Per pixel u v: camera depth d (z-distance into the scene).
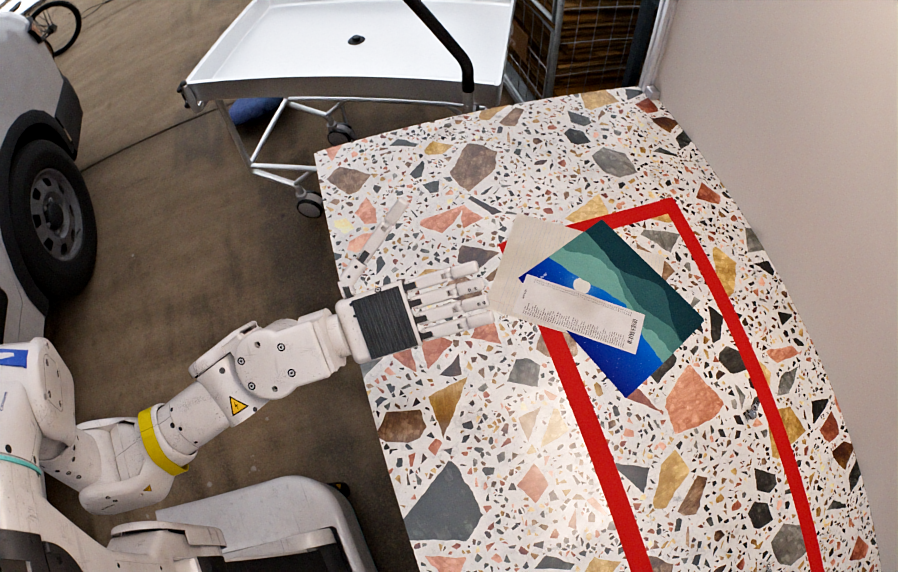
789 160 0.722
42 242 1.456
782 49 0.623
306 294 1.754
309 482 1.090
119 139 2.285
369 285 0.869
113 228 1.967
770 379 0.749
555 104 1.075
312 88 1.210
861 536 0.571
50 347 0.377
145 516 1.364
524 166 0.985
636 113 1.062
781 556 0.593
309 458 1.479
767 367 0.760
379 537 1.359
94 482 0.499
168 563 0.479
